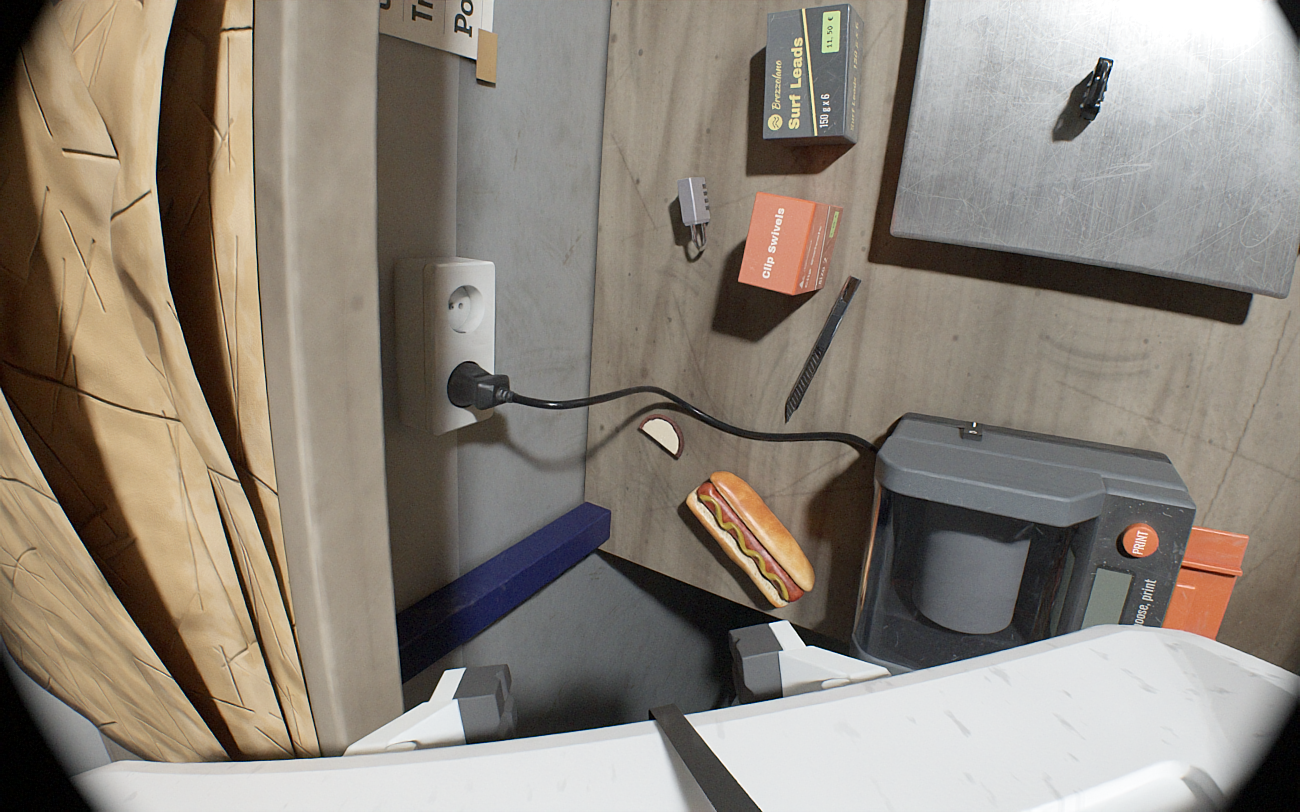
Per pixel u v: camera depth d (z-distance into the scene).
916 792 0.073
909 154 0.475
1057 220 0.432
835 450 0.596
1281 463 0.413
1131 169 0.402
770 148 0.572
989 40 0.430
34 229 0.106
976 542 0.441
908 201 0.482
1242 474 0.430
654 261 0.655
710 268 0.625
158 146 0.114
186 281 0.116
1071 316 0.476
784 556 0.600
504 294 0.581
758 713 0.096
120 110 0.091
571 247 0.654
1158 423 0.456
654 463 0.704
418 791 0.084
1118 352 0.463
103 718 0.157
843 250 0.557
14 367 0.116
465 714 0.128
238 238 0.102
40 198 0.102
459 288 0.496
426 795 0.083
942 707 0.090
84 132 0.091
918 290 0.532
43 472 0.120
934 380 0.539
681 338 0.656
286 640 0.120
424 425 0.486
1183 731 0.072
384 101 0.432
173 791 0.083
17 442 0.088
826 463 0.603
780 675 0.133
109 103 0.095
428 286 0.454
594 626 0.864
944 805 0.070
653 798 0.079
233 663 0.127
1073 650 0.098
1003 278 0.496
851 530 0.603
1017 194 0.443
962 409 0.532
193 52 0.101
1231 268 0.381
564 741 0.095
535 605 0.726
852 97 0.499
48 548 0.114
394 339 0.483
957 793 0.072
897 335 0.548
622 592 0.919
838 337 0.574
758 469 0.640
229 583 0.120
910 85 0.503
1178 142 0.383
